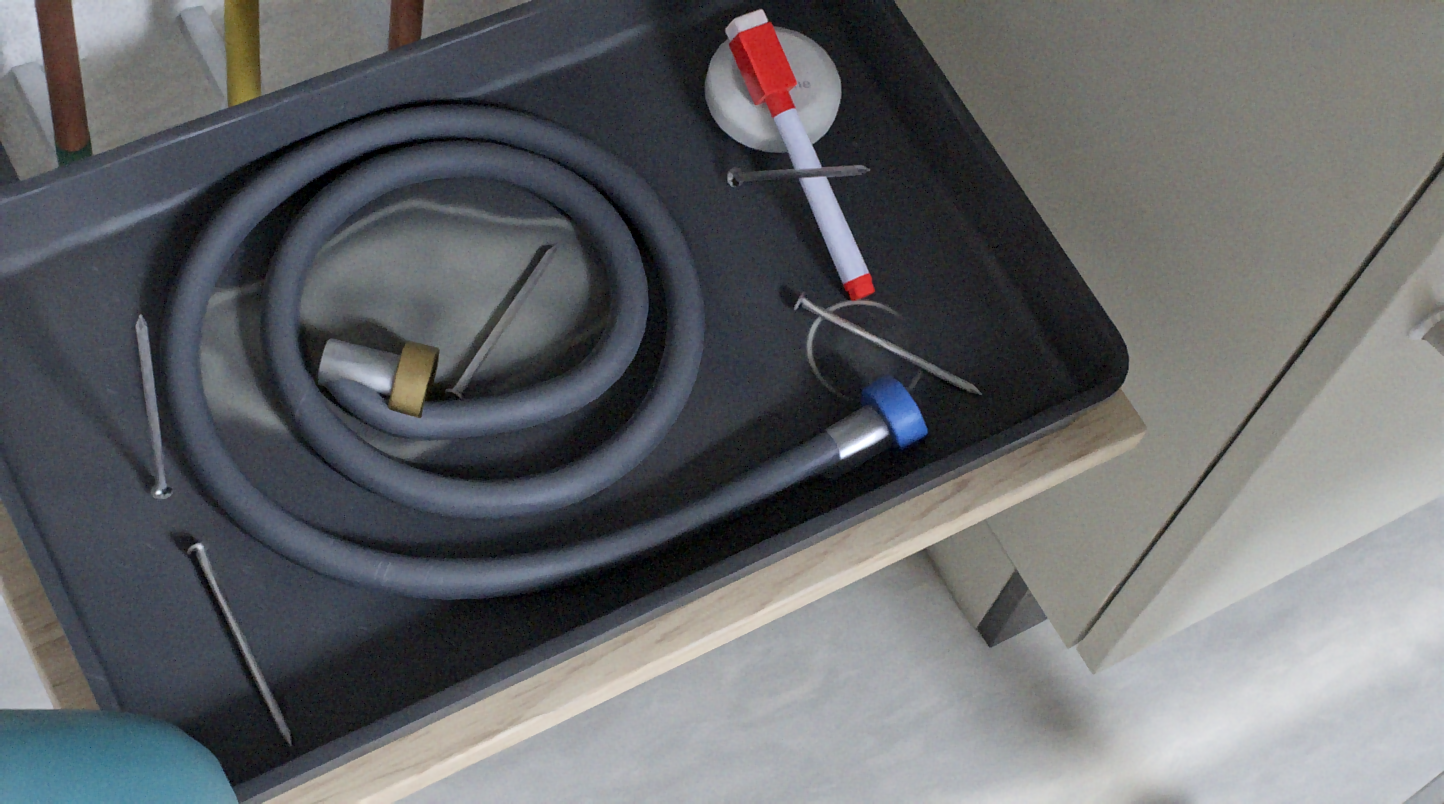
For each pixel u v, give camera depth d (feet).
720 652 4.454
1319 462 3.670
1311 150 3.082
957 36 3.767
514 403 3.215
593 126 3.515
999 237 3.482
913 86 3.544
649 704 4.383
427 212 3.400
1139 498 3.814
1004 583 4.370
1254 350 3.370
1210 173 3.300
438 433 3.193
